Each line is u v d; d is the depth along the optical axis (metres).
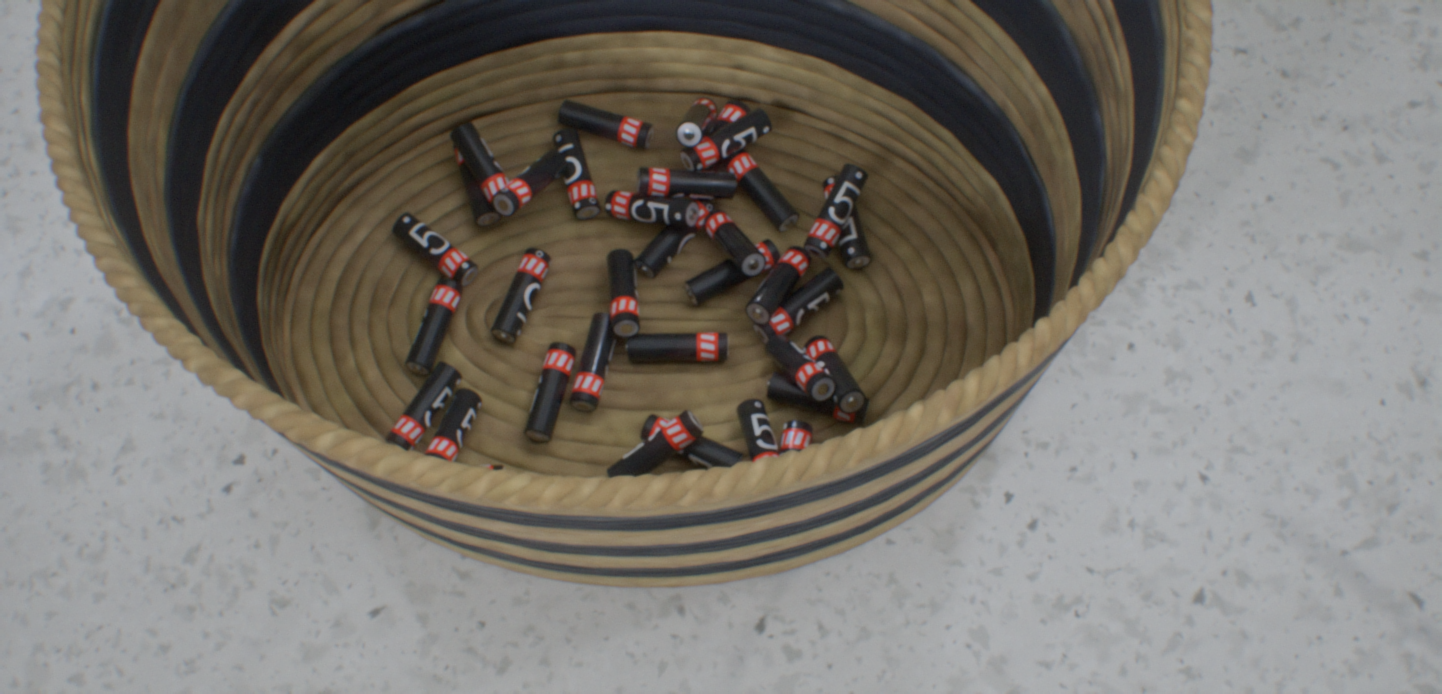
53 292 1.041
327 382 1.007
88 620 0.960
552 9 1.031
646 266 1.022
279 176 0.992
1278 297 1.038
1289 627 0.958
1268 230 1.056
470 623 0.961
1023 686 0.947
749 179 1.042
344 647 0.955
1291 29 1.114
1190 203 1.063
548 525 0.733
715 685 0.948
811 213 1.050
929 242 1.042
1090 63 0.877
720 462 0.973
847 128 1.069
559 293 1.029
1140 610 0.963
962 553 0.977
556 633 0.959
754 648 0.956
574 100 1.080
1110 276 0.693
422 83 1.037
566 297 1.028
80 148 0.739
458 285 1.017
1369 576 0.969
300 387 1.006
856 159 1.064
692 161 1.031
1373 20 1.118
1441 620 0.959
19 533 0.980
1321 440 1.002
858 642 0.957
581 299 1.027
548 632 0.959
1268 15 1.118
